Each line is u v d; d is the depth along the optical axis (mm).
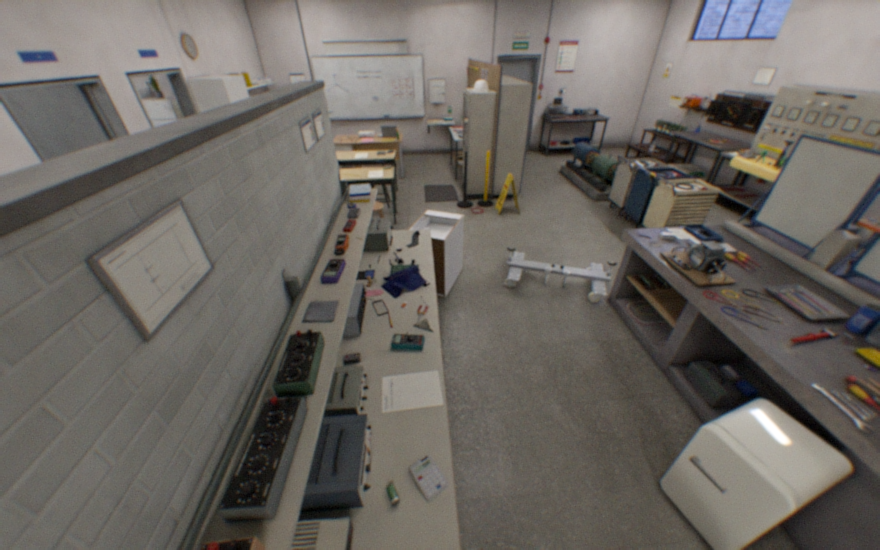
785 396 2425
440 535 1188
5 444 524
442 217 3714
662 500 2012
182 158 951
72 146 3765
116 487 703
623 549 1820
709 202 4221
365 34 7045
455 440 2336
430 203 5855
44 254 592
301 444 1043
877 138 3887
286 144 1710
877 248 2259
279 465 917
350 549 1147
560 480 2112
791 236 2782
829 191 2508
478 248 4536
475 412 2512
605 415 2476
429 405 1618
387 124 8069
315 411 1137
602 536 1870
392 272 2570
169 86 7319
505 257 4334
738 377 2588
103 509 673
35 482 561
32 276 572
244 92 5456
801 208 2698
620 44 7474
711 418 2338
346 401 1521
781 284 2376
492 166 5612
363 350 1918
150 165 824
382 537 1186
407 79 7546
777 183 2869
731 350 2663
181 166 945
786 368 1769
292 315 1519
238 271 1207
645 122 8100
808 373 1740
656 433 2357
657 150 7114
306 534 1123
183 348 916
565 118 7753
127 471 730
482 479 2124
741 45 5638
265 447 956
